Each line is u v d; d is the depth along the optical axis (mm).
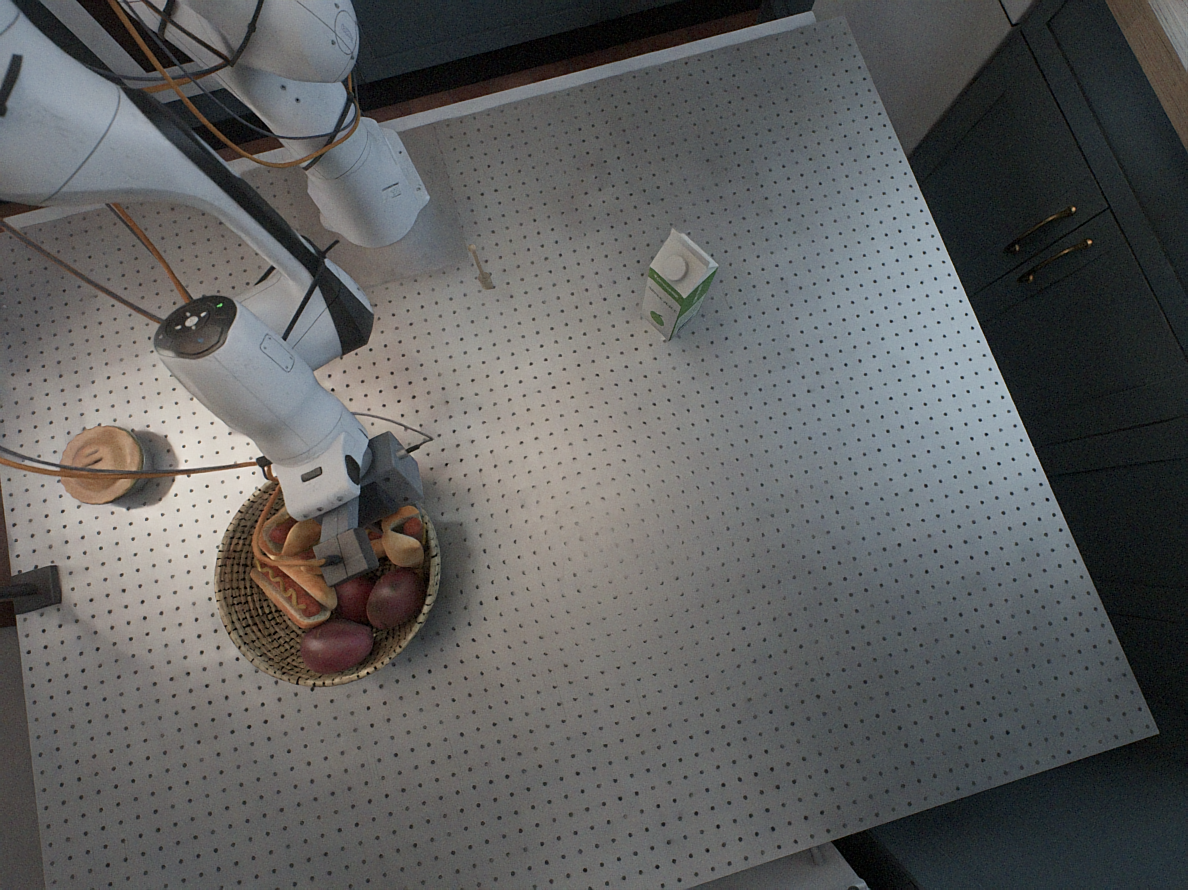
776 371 811
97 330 824
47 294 834
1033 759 721
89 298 833
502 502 779
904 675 739
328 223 833
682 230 850
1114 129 865
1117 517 1049
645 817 710
